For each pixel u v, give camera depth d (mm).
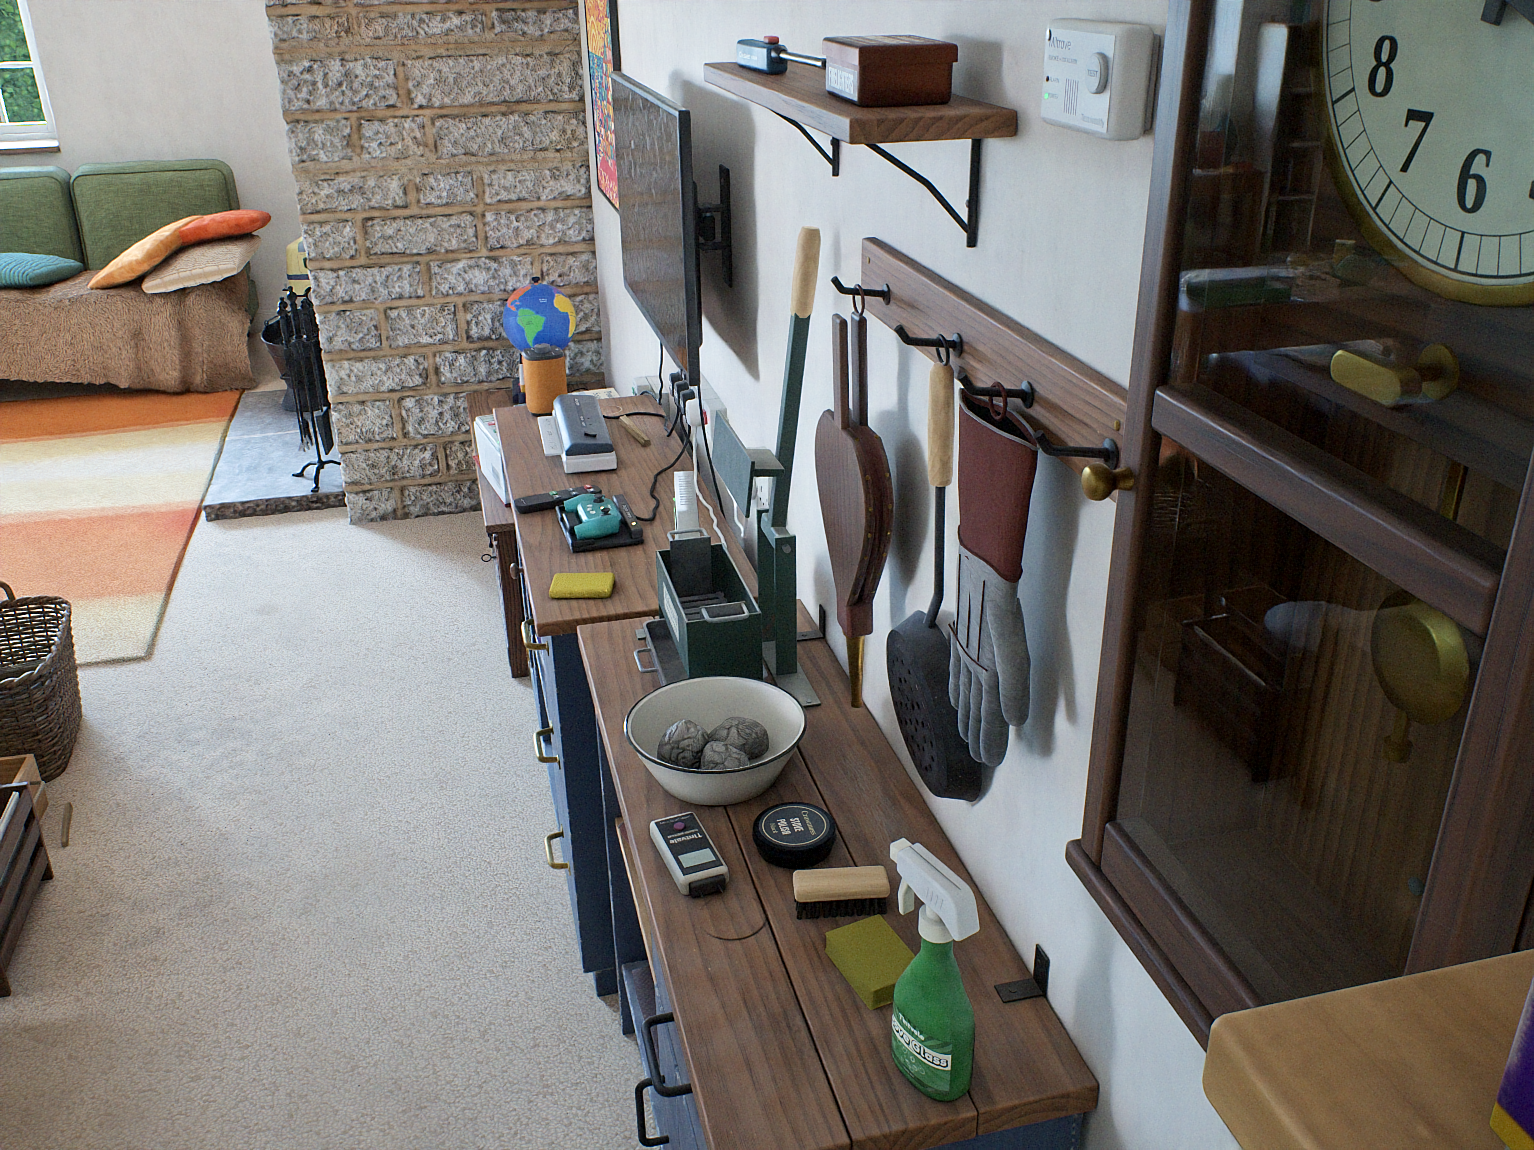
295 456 4832
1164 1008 1051
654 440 2805
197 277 5492
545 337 4008
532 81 3971
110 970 2488
